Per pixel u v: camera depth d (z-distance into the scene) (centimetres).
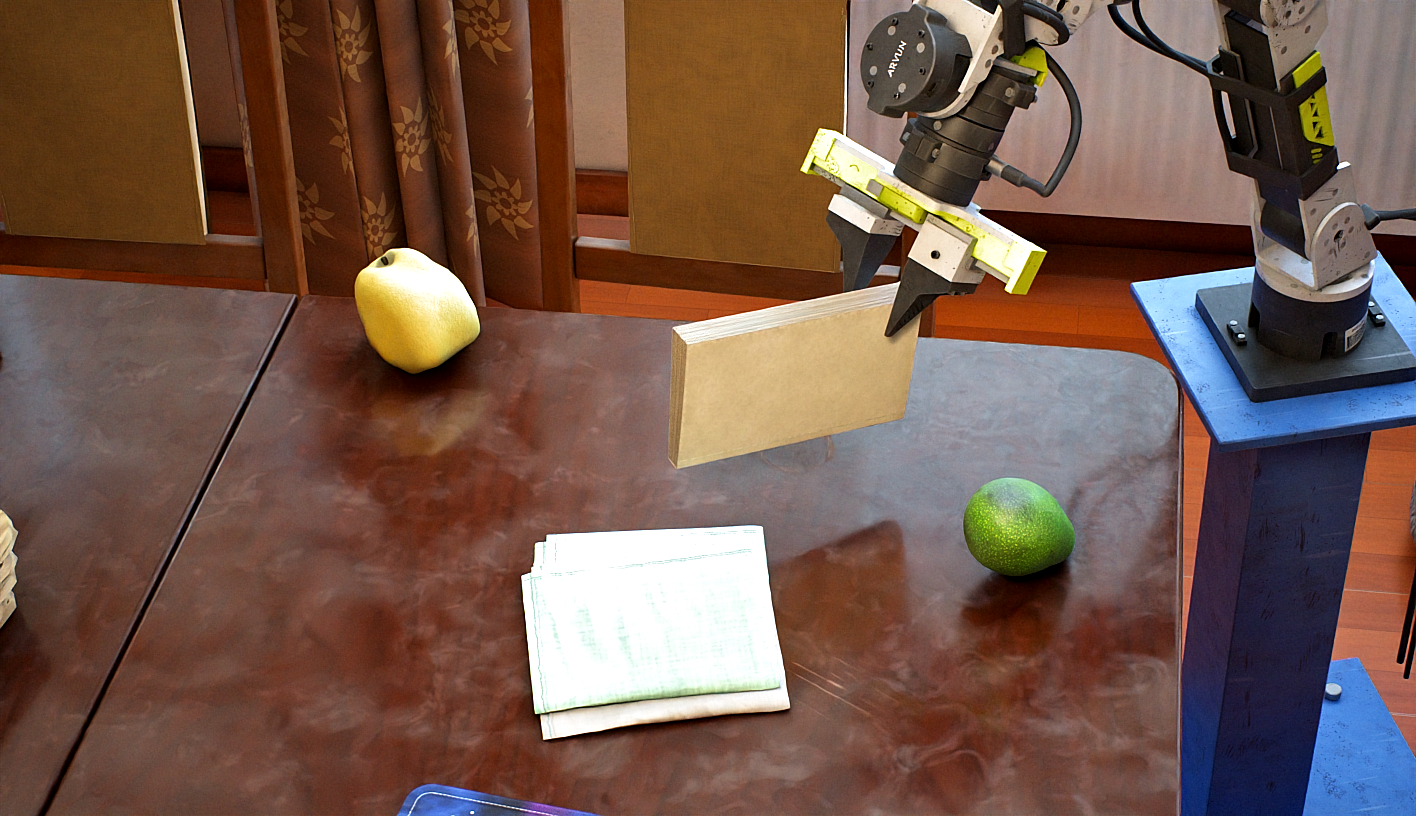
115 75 222.0
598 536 170.0
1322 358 198.1
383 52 281.9
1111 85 299.7
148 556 170.0
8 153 228.3
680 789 151.2
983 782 150.9
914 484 173.8
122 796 152.1
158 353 188.8
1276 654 218.3
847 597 164.6
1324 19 176.1
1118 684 157.4
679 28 214.5
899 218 163.5
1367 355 198.3
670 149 220.8
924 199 159.5
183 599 166.3
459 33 289.7
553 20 216.7
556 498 173.7
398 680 159.5
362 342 189.2
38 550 170.8
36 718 157.7
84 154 226.8
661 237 226.1
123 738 156.1
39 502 174.9
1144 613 162.5
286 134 224.5
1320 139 182.7
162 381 185.9
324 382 185.2
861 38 301.4
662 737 154.8
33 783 153.2
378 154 293.6
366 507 173.5
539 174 225.2
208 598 166.3
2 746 155.8
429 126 294.8
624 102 327.5
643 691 156.1
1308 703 223.2
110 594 166.9
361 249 299.4
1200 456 293.1
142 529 172.3
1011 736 154.0
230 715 157.4
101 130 225.2
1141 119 302.0
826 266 224.1
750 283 227.1
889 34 154.9
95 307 193.9
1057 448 176.5
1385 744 253.3
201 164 228.8
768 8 211.7
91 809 151.3
